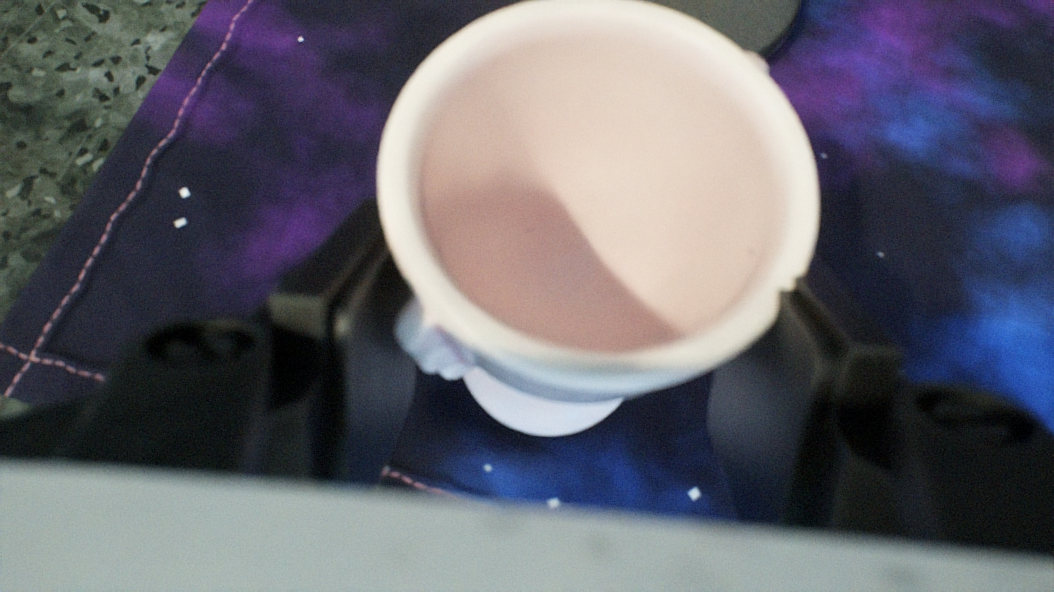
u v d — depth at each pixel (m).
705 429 0.157
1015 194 0.181
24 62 0.180
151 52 0.183
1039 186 0.182
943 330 0.168
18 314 0.157
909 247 0.174
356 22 0.188
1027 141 0.187
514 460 0.152
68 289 0.160
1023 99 0.191
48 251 0.162
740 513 0.095
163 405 0.058
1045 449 0.061
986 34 0.198
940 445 0.061
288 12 0.188
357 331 0.079
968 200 0.180
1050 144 0.187
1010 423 0.068
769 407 0.087
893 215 0.177
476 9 0.191
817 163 0.181
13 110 0.175
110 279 0.161
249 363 0.065
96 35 0.184
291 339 0.074
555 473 0.152
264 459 0.069
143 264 0.163
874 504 0.068
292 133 0.176
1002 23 0.199
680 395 0.159
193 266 0.163
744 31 0.181
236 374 0.063
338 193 0.171
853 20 0.197
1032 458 0.060
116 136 0.174
